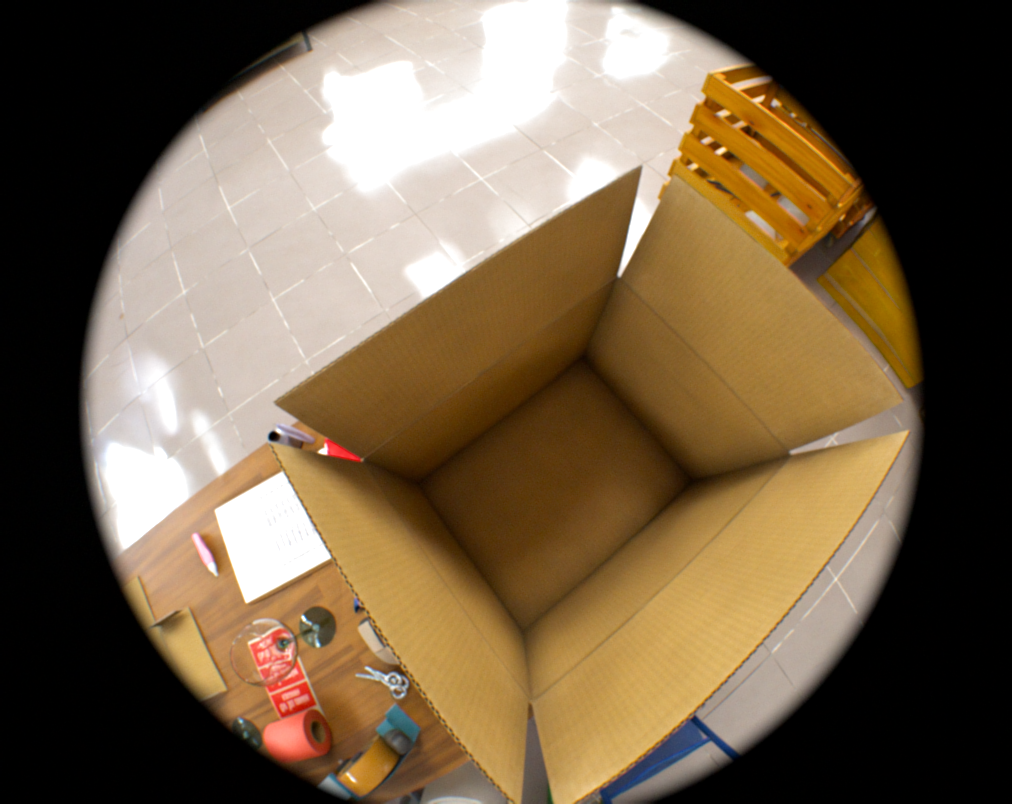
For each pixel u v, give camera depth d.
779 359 0.396
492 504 0.720
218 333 1.690
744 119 1.133
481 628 0.415
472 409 0.588
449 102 2.179
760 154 1.173
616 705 0.281
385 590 0.292
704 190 1.474
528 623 0.653
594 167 1.959
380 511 0.396
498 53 2.371
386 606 0.277
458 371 0.450
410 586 0.335
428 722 0.605
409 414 0.451
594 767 0.230
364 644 0.648
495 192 1.911
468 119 2.115
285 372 1.613
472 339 0.418
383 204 1.906
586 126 2.075
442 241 1.814
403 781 0.568
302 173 2.015
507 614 0.625
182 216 1.967
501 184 1.927
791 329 0.365
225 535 0.709
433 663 0.272
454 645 0.323
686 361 0.524
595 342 0.715
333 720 0.604
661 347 0.554
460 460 0.748
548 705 0.345
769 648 1.222
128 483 1.465
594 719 0.282
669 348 0.539
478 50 2.393
